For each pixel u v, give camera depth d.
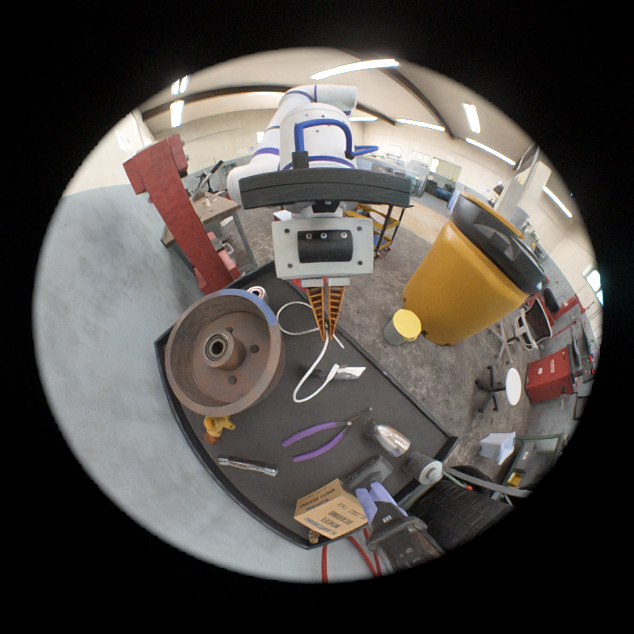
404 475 0.158
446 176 3.991
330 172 0.069
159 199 0.205
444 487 0.160
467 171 1.936
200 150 1.726
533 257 0.282
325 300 1.514
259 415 0.238
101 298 0.132
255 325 0.295
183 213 0.300
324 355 0.302
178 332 0.222
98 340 0.100
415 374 1.123
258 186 0.073
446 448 0.164
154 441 0.110
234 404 0.165
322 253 0.152
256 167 0.185
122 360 0.152
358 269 0.175
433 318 1.097
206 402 0.183
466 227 0.557
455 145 1.425
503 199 0.514
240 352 0.242
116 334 0.161
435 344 1.255
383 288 1.598
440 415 0.901
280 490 0.152
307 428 0.229
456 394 0.976
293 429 0.227
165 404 0.210
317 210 0.126
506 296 0.488
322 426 0.223
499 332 1.268
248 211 2.859
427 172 3.159
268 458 0.192
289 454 0.200
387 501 0.076
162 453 0.104
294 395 0.195
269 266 0.407
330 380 0.276
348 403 0.253
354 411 0.244
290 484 0.162
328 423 0.227
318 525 0.075
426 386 1.058
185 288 0.844
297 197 0.082
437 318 1.058
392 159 3.672
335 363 0.293
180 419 0.193
